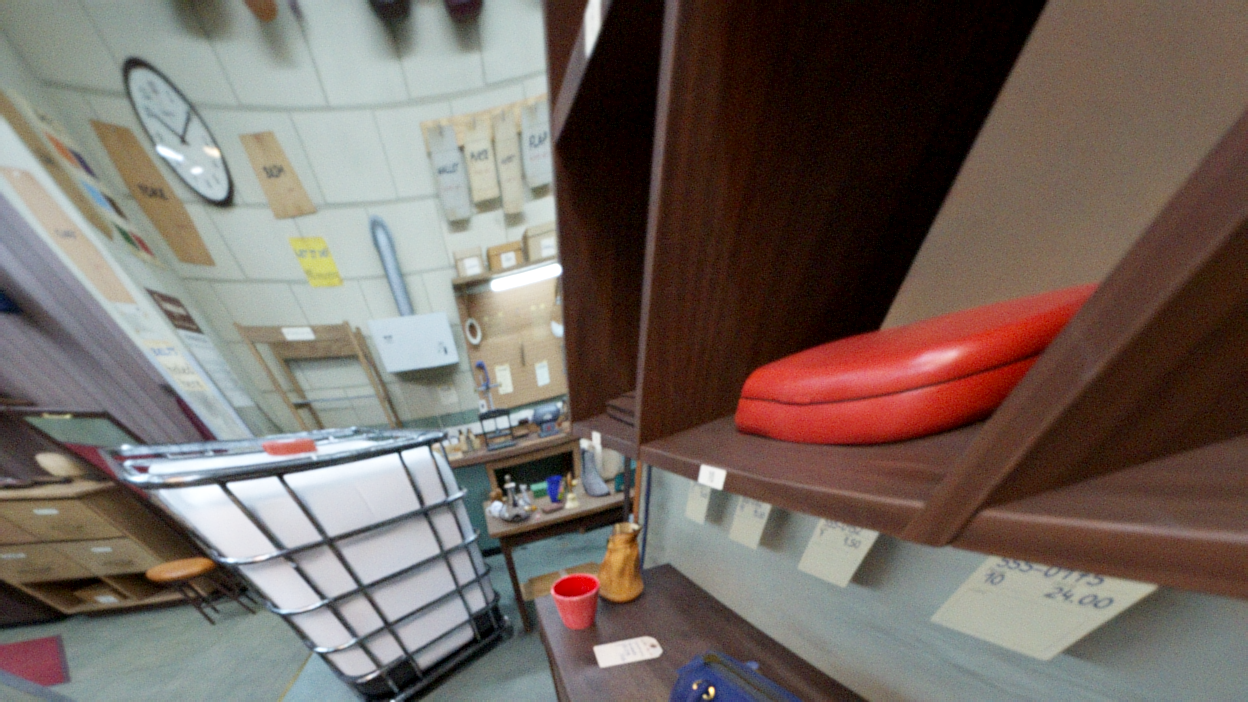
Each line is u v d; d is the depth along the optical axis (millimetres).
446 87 2463
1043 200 265
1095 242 251
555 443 2934
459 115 2494
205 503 1192
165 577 2792
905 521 161
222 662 2580
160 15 2301
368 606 1544
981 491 141
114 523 2972
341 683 2176
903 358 198
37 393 2884
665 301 306
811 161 293
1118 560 126
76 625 3315
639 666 603
